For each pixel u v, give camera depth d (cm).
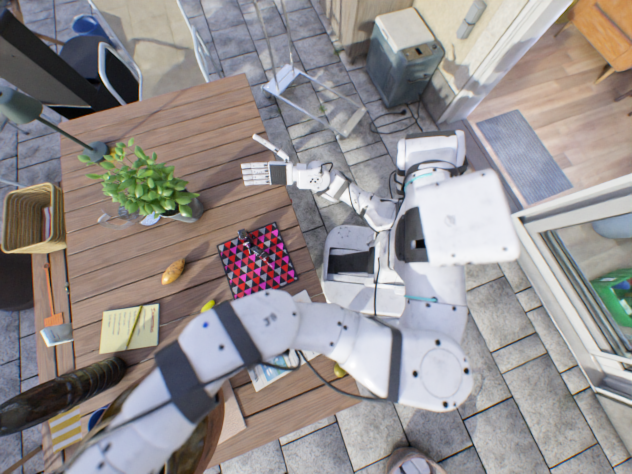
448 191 26.8
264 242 80.5
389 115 185.6
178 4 121.7
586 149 178.8
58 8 216.4
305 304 32.1
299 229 82.3
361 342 30.1
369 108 187.3
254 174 67.5
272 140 178.2
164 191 55.9
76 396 54.7
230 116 95.3
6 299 127.6
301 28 211.2
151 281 76.9
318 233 158.3
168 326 73.2
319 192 70.3
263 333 25.9
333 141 180.0
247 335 25.0
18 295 131.8
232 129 93.5
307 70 198.2
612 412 127.0
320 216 166.3
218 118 95.0
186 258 79.1
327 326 30.5
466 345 140.0
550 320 144.3
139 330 72.0
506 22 113.9
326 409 67.5
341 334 30.5
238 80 100.5
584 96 193.1
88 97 134.9
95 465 18.3
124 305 74.8
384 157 175.1
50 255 107.7
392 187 168.3
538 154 176.4
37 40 109.1
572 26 215.9
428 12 155.3
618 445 126.6
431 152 42.5
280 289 76.6
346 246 117.5
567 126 184.5
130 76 164.4
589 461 124.6
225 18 214.0
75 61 142.0
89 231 81.4
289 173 67.6
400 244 41.6
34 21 211.3
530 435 127.6
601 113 188.4
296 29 210.8
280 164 65.7
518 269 152.8
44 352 96.6
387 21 156.7
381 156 175.4
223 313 26.0
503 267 153.1
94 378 59.4
